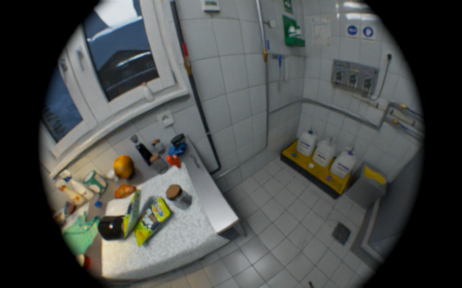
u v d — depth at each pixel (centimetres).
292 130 151.0
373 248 27.3
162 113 55.0
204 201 33.6
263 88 86.6
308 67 99.8
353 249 41.5
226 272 61.1
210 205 32.3
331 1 32.4
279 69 85.5
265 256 68.2
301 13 61.6
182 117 63.8
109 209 30.1
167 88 60.7
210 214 29.9
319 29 62.3
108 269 10.7
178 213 30.4
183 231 25.6
